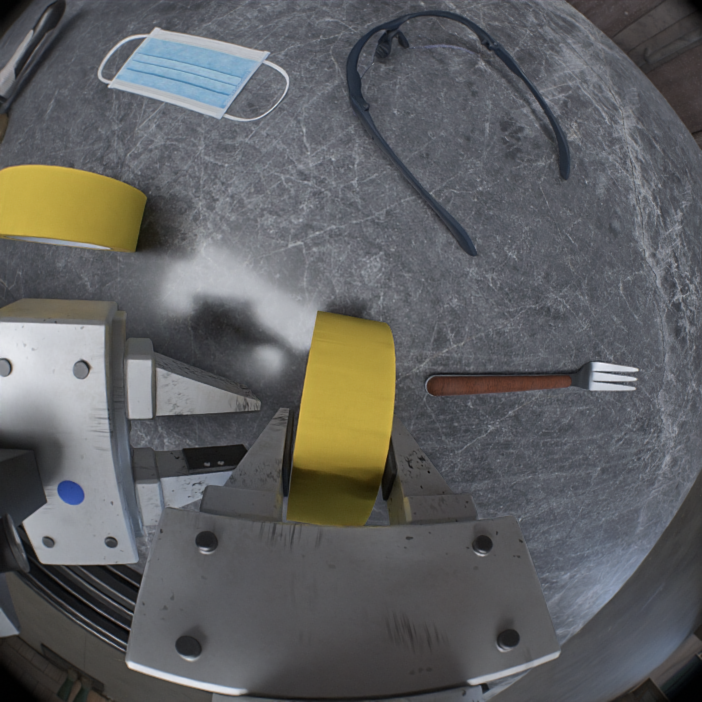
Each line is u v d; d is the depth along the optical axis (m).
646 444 0.278
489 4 0.201
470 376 0.234
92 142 0.193
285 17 0.193
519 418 0.254
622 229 0.242
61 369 0.084
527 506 0.269
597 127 0.227
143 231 0.210
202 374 0.141
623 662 1.742
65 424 0.087
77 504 0.091
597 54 0.215
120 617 0.248
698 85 0.270
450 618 0.064
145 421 0.229
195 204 0.212
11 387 0.073
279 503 0.102
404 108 0.214
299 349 0.232
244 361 0.230
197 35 0.188
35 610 1.027
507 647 0.054
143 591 0.058
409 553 0.081
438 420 0.247
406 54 0.207
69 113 0.184
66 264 0.206
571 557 0.289
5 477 0.061
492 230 0.232
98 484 0.096
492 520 0.091
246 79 0.199
